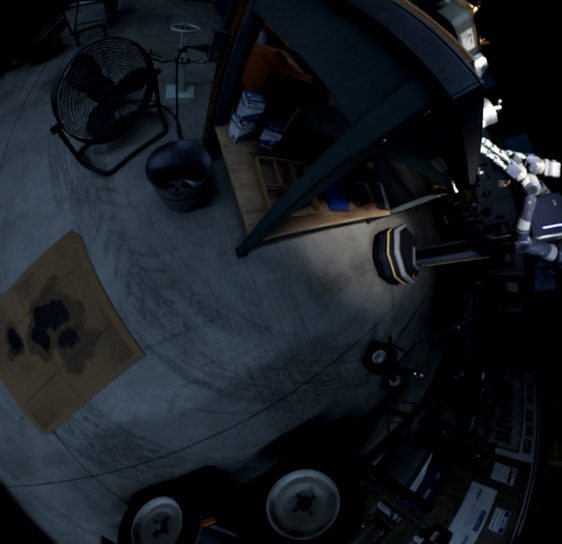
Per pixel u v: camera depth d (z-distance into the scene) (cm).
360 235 124.5
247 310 79.6
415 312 169.7
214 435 64.3
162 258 63.1
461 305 172.0
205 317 70.3
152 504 29.9
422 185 257.3
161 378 57.7
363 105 13.7
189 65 64.1
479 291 183.3
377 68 9.5
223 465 62.4
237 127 50.1
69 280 40.6
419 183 246.7
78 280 43.1
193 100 68.5
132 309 55.4
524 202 24.1
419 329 176.0
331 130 126.7
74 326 40.4
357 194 90.2
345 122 143.1
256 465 70.9
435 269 227.7
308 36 11.3
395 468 56.3
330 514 29.7
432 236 237.8
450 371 304.6
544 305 159.7
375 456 66.0
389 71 8.8
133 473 38.0
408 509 23.1
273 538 21.8
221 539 22.2
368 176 100.9
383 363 100.2
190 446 57.2
